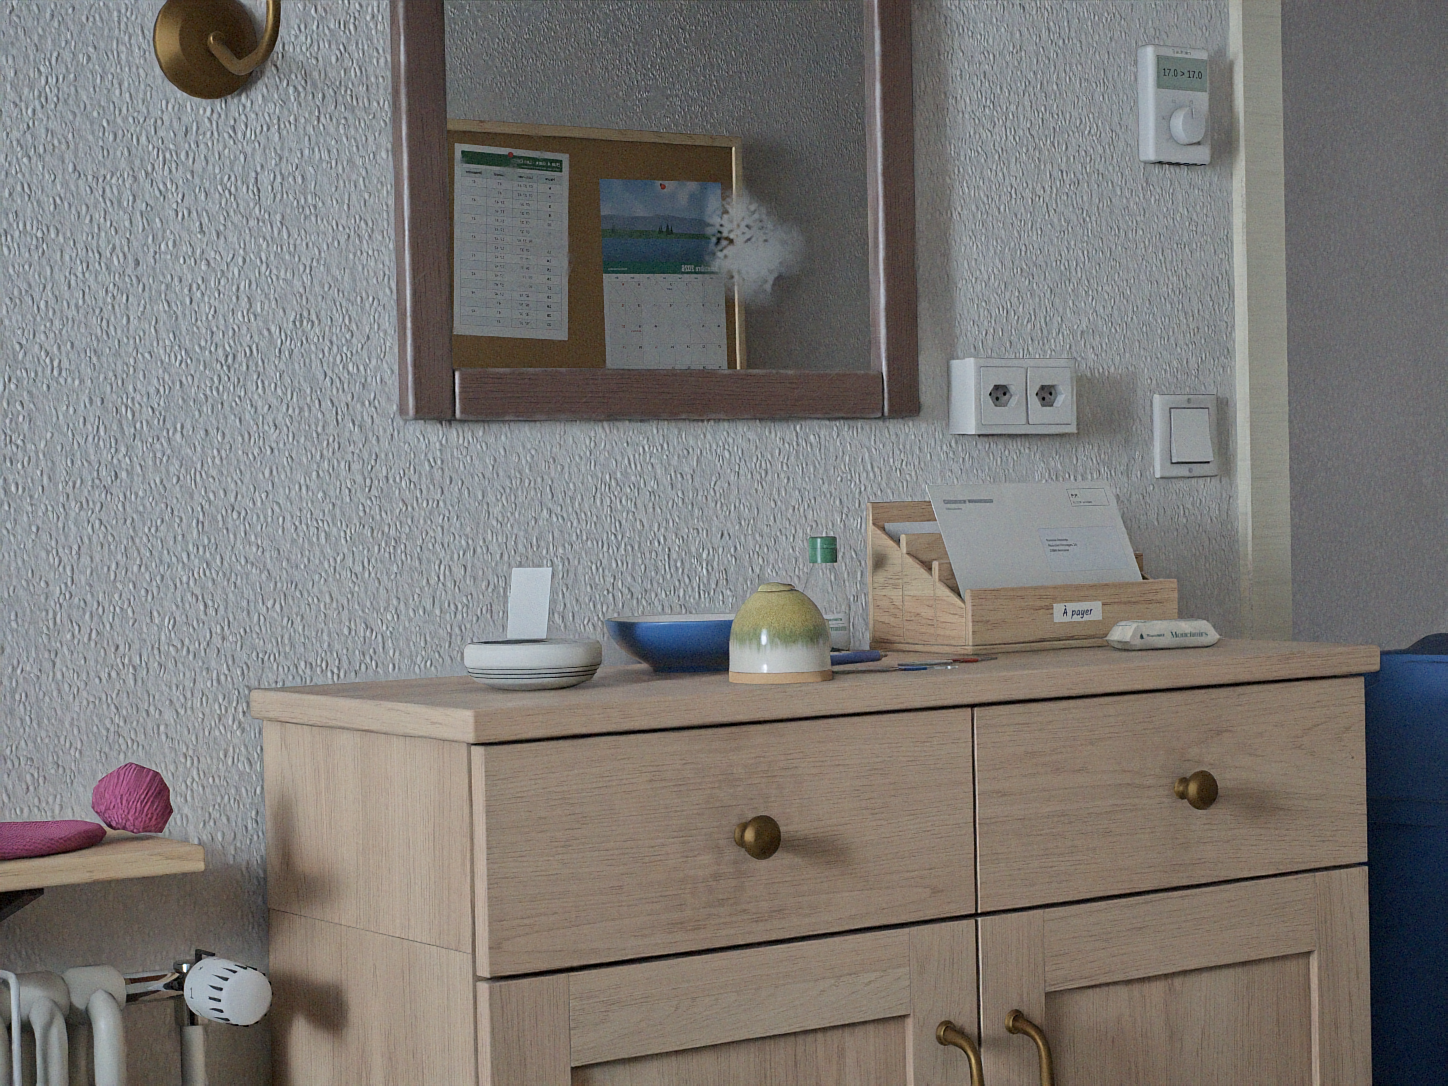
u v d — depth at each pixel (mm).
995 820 2434
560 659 2300
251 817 2442
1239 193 3094
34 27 2330
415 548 2531
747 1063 2298
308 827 2370
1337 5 4392
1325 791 2662
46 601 2337
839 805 2339
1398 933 3183
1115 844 2513
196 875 2413
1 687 2315
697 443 2703
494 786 2154
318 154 2476
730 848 2278
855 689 2338
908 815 2380
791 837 2312
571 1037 2194
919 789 2387
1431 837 3139
